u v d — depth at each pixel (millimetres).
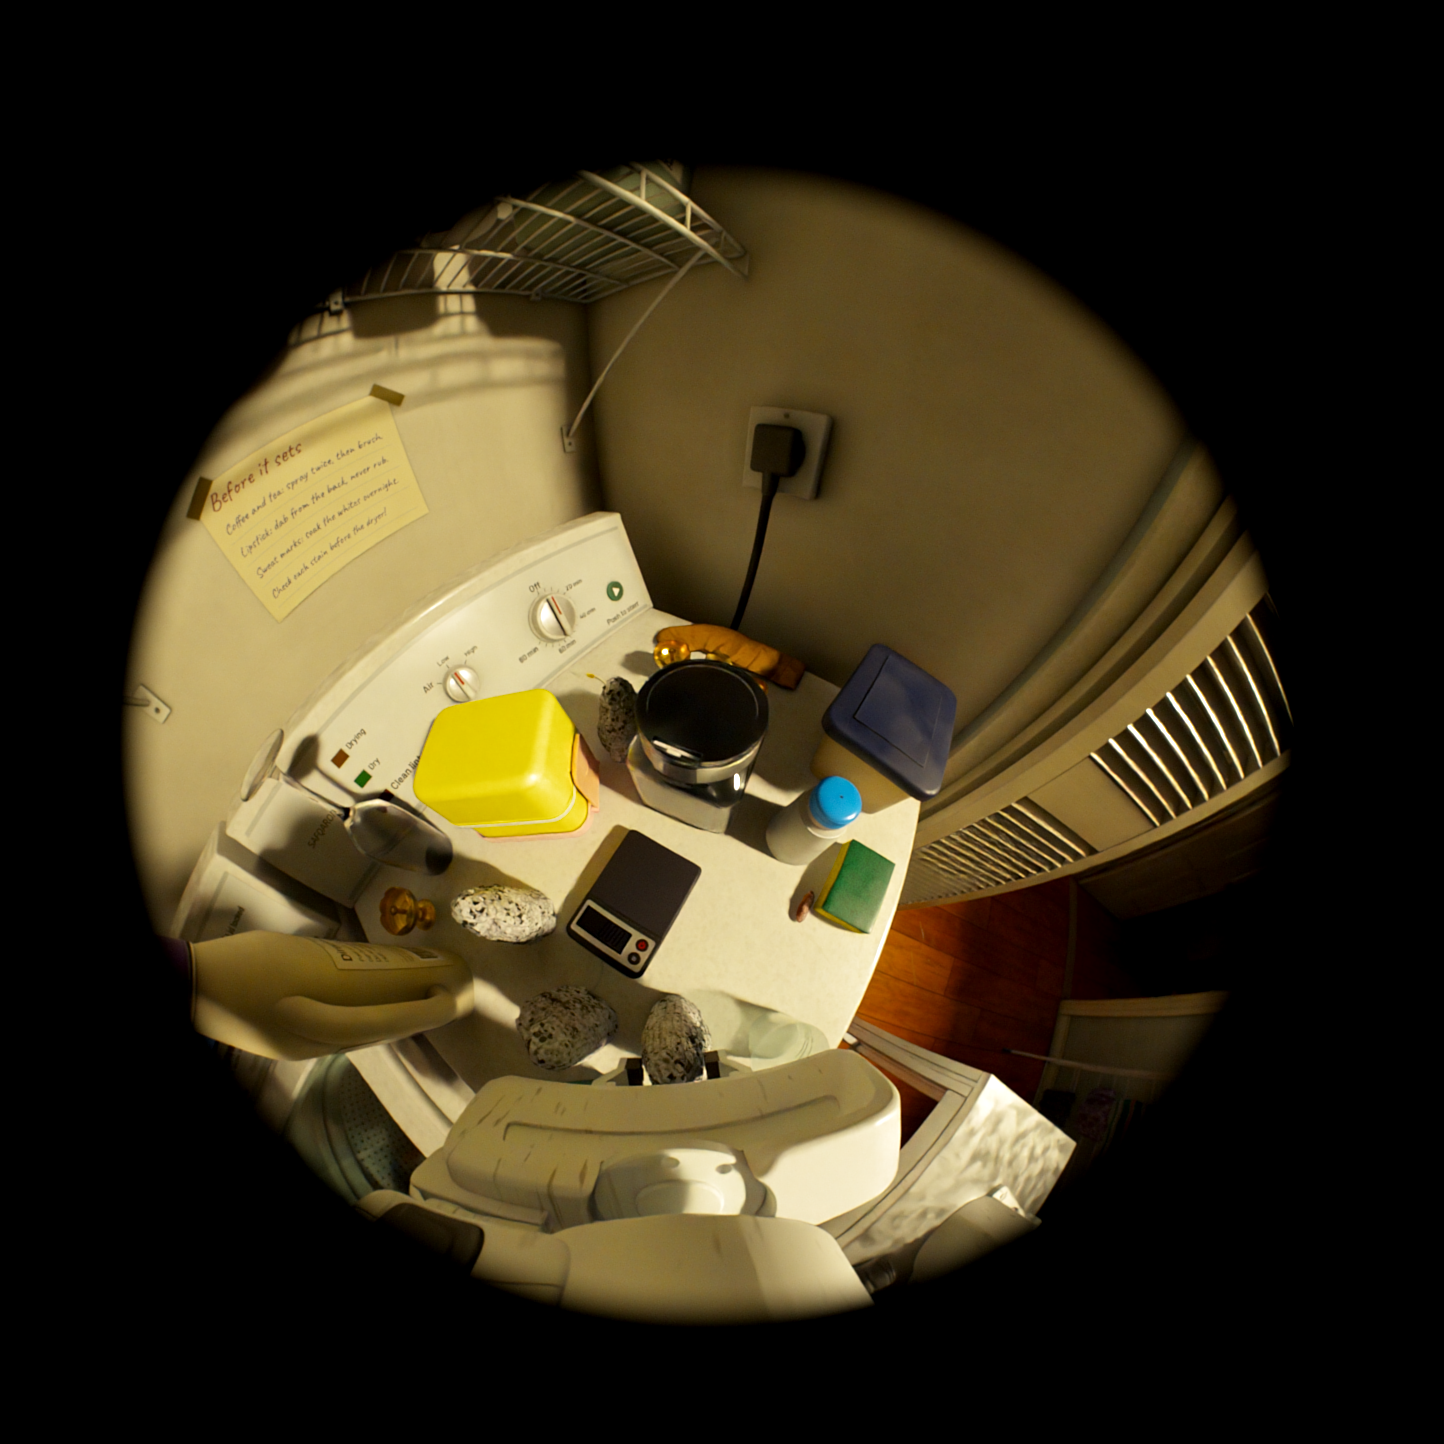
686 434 309
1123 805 161
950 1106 116
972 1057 539
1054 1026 471
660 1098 76
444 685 255
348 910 180
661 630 451
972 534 224
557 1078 136
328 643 184
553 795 199
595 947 200
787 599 464
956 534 238
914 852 564
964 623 310
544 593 329
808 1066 90
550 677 379
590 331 175
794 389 200
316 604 148
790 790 312
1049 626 220
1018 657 280
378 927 172
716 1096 77
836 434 227
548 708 209
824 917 237
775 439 229
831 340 127
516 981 183
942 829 444
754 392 222
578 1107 63
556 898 234
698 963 212
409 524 213
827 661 511
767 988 200
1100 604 133
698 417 279
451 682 252
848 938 224
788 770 326
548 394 233
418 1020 77
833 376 166
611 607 430
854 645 454
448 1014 101
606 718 266
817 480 280
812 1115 57
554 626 341
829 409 204
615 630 451
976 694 365
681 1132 55
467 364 114
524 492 334
